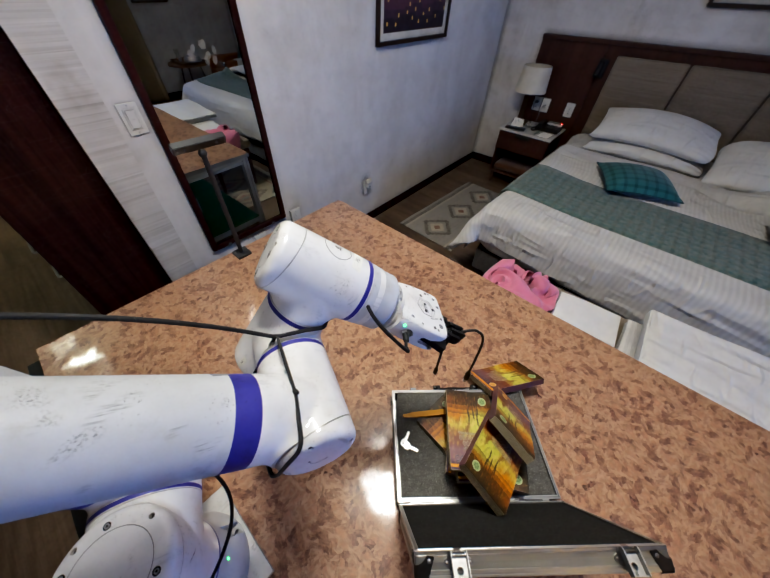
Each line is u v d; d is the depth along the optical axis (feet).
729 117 7.253
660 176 6.072
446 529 1.631
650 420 2.731
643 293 4.770
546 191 6.191
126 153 4.026
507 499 1.868
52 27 3.093
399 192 9.557
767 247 5.016
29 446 0.644
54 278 7.060
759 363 3.717
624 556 1.344
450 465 2.074
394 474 2.395
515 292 4.474
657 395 2.899
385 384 2.927
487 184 10.746
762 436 2.651
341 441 1.138
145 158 4.208
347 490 2.314
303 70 5.294
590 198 6.065
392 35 6.326
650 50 7.609
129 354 3.105
